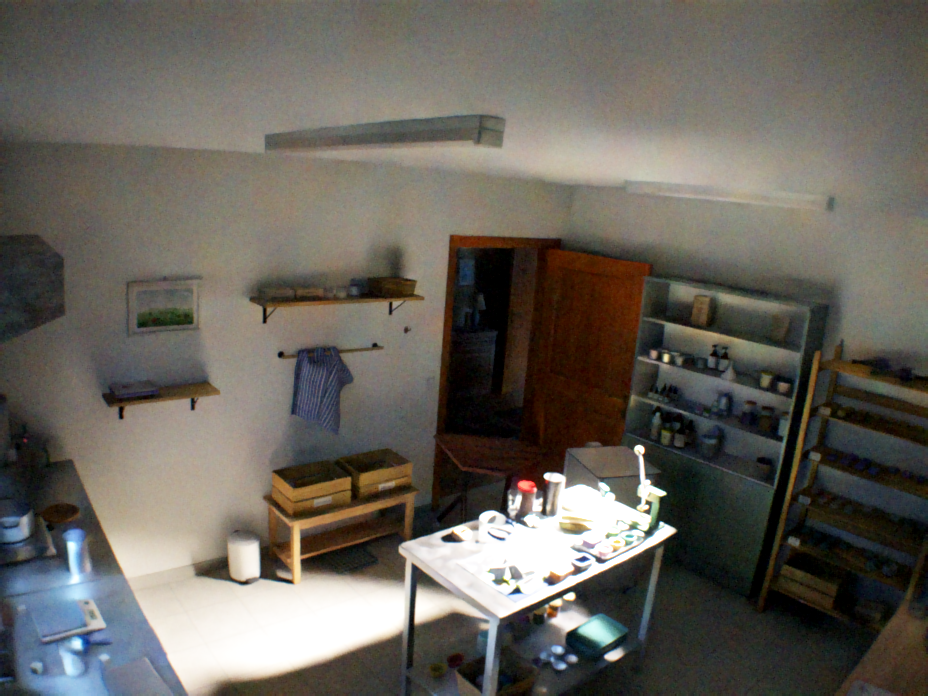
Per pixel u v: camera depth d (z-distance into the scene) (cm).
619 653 315.6
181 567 378.3
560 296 525.7
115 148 310.0
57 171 293.2
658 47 70.6
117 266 323.9
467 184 465.0
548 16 63.3
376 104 139.7
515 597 249.8
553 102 119.1
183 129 219.3
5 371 294.3
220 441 382.8
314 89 122.0
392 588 398.2
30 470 301.0
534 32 70.2
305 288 386.0
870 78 67.7
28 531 228.0
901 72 62.3
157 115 173.7
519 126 162.0
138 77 109.0
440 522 490.6
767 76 76.5
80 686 167.3
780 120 107.0
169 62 95.4
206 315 362.4
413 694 305.5
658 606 396.1
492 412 761.4
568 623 340.0
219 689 290.1
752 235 421.4
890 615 347.8
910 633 236.7
